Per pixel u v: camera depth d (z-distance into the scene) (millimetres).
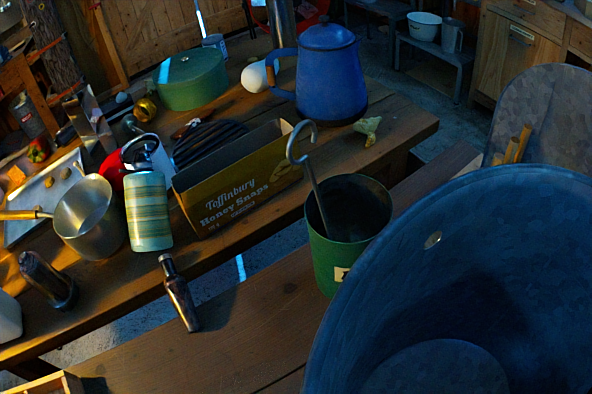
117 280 508
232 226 565
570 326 217
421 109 722
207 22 2818
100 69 2497
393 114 719
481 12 1429
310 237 405
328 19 606
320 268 430
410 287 256
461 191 200
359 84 673
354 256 373
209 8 2761
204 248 540
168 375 413
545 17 1083
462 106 1902
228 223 563
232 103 827
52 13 1523
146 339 458
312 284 505
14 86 1547
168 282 475
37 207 636
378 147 653
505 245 248
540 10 1088
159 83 790
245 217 576
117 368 418
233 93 860
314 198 422
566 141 361
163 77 807
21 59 1491
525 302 276
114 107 840
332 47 604
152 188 499
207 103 841
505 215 225
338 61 621
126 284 501
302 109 715
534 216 219
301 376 403
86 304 474
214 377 410
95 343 1121
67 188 689
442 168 632
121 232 550
